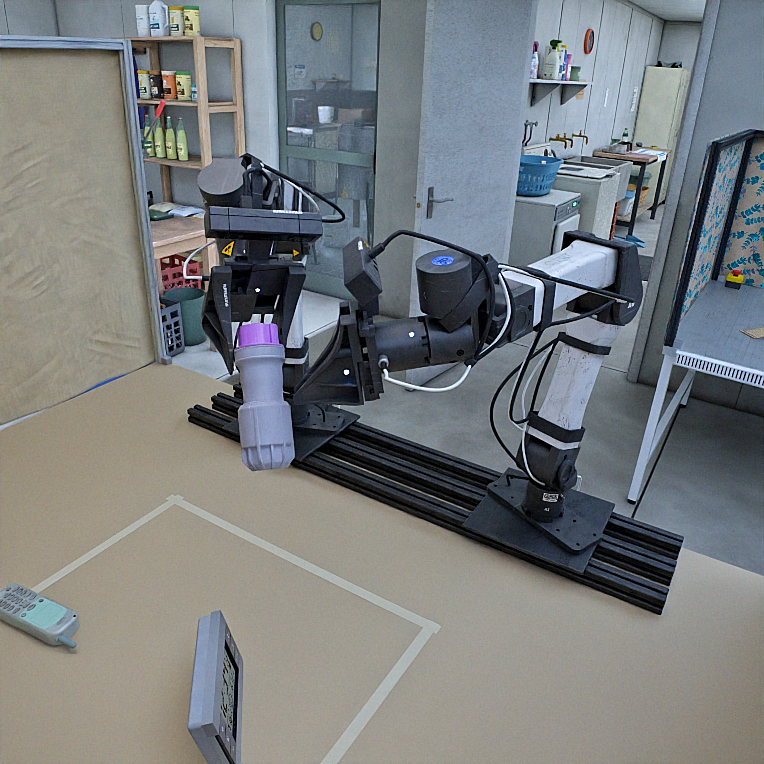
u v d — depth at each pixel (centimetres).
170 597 88.4
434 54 269.9
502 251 377.4
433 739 70.9
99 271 136.6
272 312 79.1
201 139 422.4
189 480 113.4
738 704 75.7
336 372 69.4
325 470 114.5
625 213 704.9
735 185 288.5
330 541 100.6
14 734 68.4
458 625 86.2
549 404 93.2
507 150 345.3
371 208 430.5
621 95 723.6
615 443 303.4
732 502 263.6
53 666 76.9
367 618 86.7
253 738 70.0
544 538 97.6
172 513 105.0
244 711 73.1
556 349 403.7
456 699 75.7
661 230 326.8
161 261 453.6
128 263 142.9
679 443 305.5
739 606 90.5
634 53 725.9
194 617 85.4
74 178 125.9
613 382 363.8
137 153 133.8
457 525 103.3
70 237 129.1
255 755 68.2
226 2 419.8
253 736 70.3
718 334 241.7
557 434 92.0
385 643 83.0
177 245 332.3
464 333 67.2
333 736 70.8
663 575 94.2
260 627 84.5
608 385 360.0
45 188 121.5
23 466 114.7
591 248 81.6
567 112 575.7
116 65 126.8
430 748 69.9
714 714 74.4
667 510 257.4
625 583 90.2
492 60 306.6
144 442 123.9
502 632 85.3
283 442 69.1
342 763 67.9
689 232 212.9
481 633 85.1
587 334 88.8
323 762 67.9
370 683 77.3
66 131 121.6
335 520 105.3
